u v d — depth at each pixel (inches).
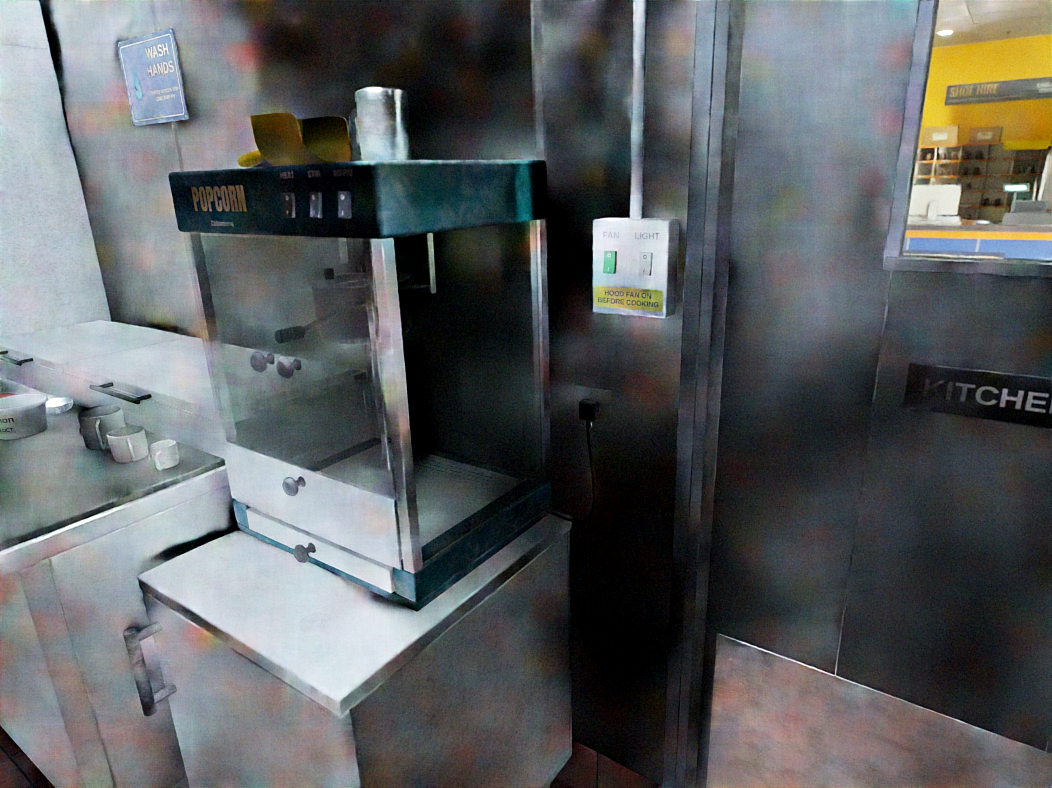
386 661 39.11
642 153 42.85
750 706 51.93
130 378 63.17
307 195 37.30
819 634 47.00
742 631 50.56
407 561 41.60
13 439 60.42
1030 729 40.73
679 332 45.70
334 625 42.39
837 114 37.74
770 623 49.00
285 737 41.53
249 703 43.28
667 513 50.24
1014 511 38.06
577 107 45.51
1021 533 38.16
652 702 56.23
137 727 51.74
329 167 35.70
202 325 48.02
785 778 51.88
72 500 48.14
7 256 83.12
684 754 55.14
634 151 42.74
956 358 37.65
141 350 73.92
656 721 56.55
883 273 38.59
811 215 39.94
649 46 41.63
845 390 41.54
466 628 45.14
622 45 42.59
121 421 58.09
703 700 54.46
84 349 75.29
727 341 45.05
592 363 50.45
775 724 51.06
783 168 40.13
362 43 54.86
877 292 39.03
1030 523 37.77
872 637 44.87
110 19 74.93
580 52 44.32
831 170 38.68
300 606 44.41
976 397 37.49
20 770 69.14
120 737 50.76
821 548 45.21
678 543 49.85
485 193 41.11
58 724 48.43
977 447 38.26
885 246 38.16
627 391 49.35
